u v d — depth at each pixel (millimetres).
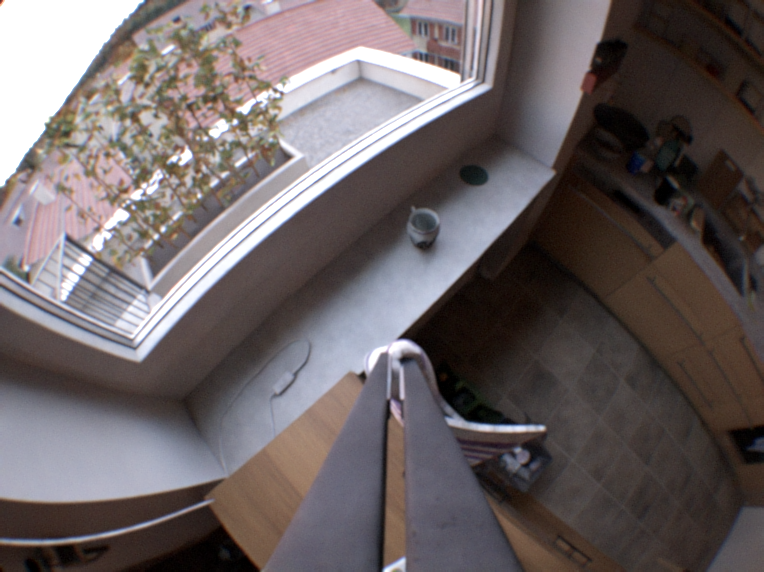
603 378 1371
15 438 102
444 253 735
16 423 118
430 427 84
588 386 1369
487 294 1674
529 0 426
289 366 652
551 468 1214
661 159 836
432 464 71
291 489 437
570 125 670
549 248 1566
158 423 476
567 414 1326
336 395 509
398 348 121
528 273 1701
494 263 1559
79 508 155
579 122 742
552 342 1509
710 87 444
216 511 414
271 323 701
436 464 70
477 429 141
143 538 407
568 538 995
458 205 795
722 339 718
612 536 916
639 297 1160
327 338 673
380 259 746
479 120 786
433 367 1534
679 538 683
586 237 1268
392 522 401
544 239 1552
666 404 1202
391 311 685
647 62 671
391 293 704
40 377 218
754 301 524
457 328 1610
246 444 578
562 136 712
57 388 249
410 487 64
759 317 513
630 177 870
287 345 674
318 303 712
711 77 338
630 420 1227
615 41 453
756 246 583
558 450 1250
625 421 1233
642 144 833
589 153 933
